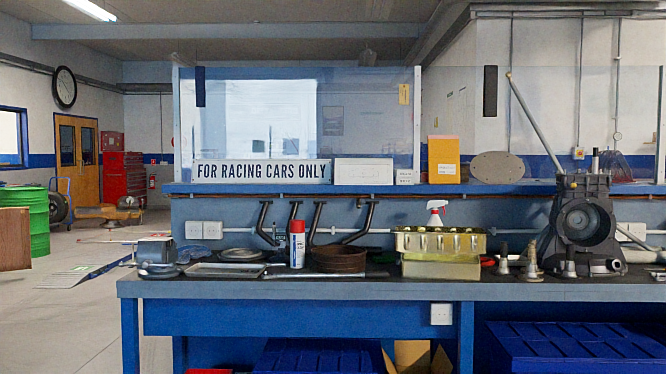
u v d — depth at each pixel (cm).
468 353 196.3
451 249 199.1
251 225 255.6
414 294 193.1
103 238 798.2
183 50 1063.9
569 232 226.8
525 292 192.0
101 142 1079.3
